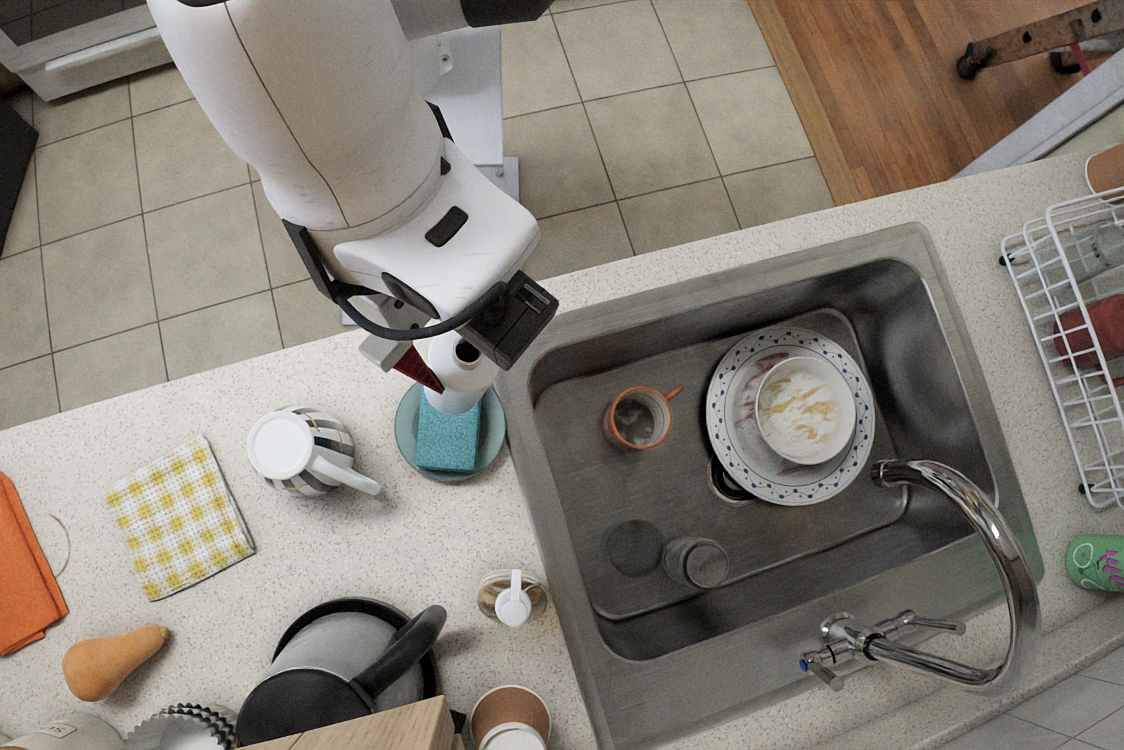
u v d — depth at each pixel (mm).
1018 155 1207
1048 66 2110
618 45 1954
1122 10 1451
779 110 1959
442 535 769
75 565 722
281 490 680
